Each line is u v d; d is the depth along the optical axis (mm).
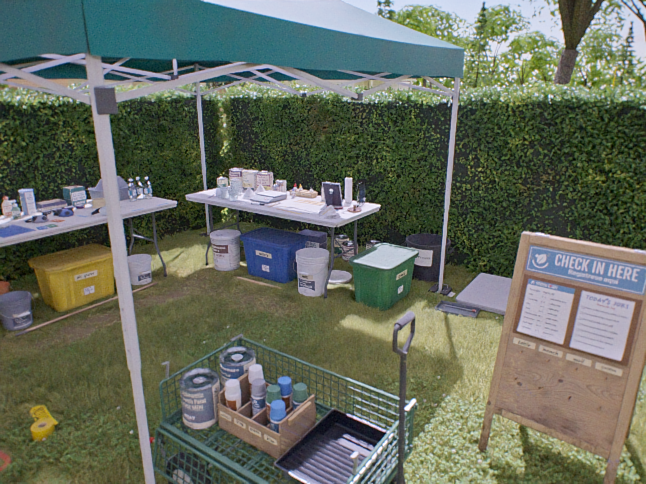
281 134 5783
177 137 5721
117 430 2520
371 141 5114
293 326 3636
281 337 3460
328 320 3712
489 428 2379
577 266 2145
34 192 4509
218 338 3461
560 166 4124
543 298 2227
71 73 4342
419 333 3519
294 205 4389
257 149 6104
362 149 5184
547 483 2190
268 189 4936
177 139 5701
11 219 3904
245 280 4610
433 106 4627
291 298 4184
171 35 1581
